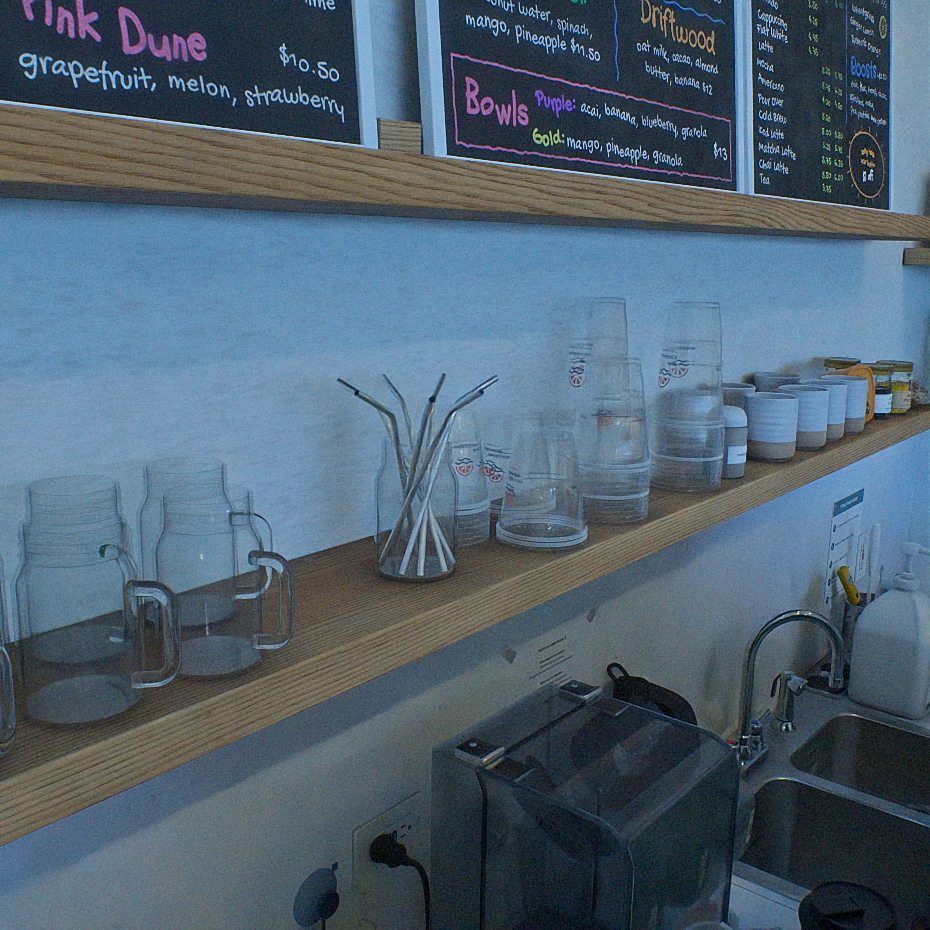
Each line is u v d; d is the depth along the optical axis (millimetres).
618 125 1251
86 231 778
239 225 889
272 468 960
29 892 811
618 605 1513
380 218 1022
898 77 2168
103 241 790
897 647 2003
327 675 771
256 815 994
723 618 1832
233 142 633
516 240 1204
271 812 1010
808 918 1184
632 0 1260
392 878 1180
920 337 2591
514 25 1078
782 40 1618
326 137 883
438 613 867
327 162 695
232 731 705
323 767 1060
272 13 830
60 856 828
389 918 1187
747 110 1523
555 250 1270
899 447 2548
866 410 1848
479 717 1271
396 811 1159
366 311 1026
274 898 1032
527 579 968
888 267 2306
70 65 698
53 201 754
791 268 1867
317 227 959
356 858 1116
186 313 860
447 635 882
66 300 774
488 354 1194
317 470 1006
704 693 1815
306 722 1030
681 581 1671
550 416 1317
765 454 1484
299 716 1021
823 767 2012
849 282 2120
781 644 2089
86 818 843
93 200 743
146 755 651
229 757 956
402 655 838
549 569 996
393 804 1161
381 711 1120
